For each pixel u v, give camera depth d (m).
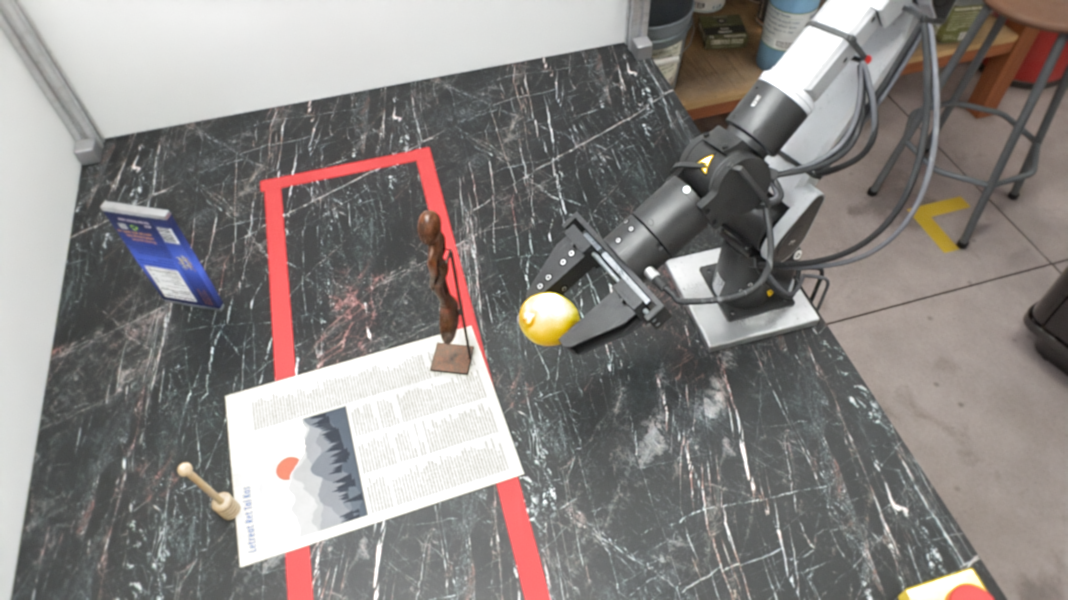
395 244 1.003
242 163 1.115
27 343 0.857
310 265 0.983
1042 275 1.977
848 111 0.741
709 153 0.687
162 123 1.167
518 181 1.075
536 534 0.748
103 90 1.102
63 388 0.872
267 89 1.173
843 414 0.825
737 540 0.739
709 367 0.868
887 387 1.774
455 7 1.155
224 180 1.092
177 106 1.153
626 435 0.815
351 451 0.811
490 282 0.957
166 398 0.859
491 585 0.718
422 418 0.834
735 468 0.788
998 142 2.315
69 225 1.033
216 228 1.030
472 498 0.774
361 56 1.174
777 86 0.662
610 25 1.257
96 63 1.069
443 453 0.806
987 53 2.172
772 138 0.670
